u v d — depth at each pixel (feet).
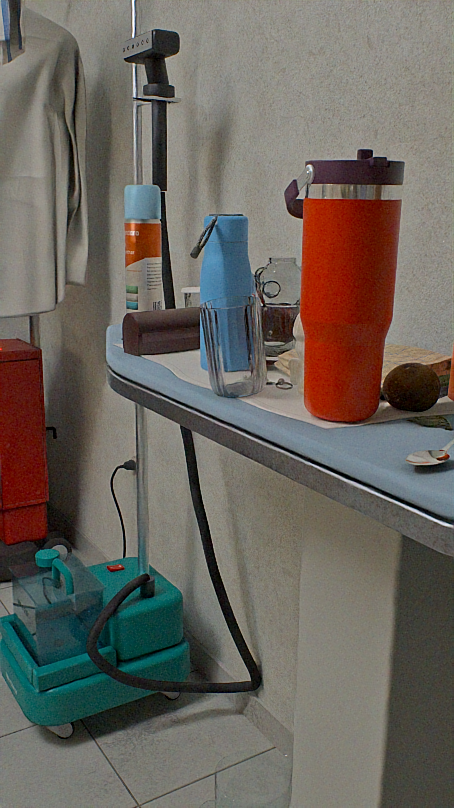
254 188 4.773
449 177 3.469
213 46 4.969
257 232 4.804
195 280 5.538
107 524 7.614
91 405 7.590
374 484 2.017
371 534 2.620
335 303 2.269
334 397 2.370
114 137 6.396
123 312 6.671
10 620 5.716
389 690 2.653
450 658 2.795
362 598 2.703
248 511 5.304
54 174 6.257
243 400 2.690
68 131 6.260
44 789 4.896
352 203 2.178
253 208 4.809
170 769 5.086
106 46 6.314
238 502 5.404
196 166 5.332
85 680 5.221
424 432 2.334
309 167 2.231
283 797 4.856
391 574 2.558
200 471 5.827
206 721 5.570
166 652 5.555
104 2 6.246
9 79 5.874
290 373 2.812
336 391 2.362
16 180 6.165
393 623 2.589
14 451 7.466
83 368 7.653
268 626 5.264
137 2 4.818
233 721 5.574
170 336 3.554
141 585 5.476
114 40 6.176
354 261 2.224
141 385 3.211
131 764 5.128
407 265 3.754
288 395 2.777
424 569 2.604
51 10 7.225
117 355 3.511
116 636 5.362
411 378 2.540
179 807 4.763
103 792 4.878
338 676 2.880
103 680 5.268
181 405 2.895
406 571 2.557
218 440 2.678
